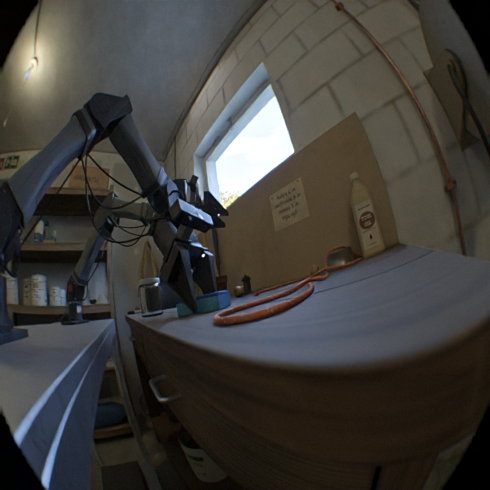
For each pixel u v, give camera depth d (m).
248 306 0.226
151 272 1.679
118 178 1.587
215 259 1.073
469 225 0.169
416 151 0.315
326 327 0.069
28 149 0.642
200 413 0.172
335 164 0.529
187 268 0.312
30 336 0.092
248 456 0.107
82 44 0.460
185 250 0.321
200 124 1.312
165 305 0.948
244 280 0.687
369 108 0.423
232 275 0.948
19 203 0.071
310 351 0.053
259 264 0.801
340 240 0.524
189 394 0.194
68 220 1.096
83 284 0.468
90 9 0.289
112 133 0.282
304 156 0.621
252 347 0.076
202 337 0.117
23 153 0.586
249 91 0.971
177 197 0.435
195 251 0.384
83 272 0.462
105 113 0.224
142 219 0.548
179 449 0.610
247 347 0.077
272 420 0.052
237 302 0.383
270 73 0.752
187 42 0.918
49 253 0.803
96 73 0.742
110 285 1.056
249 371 0.062
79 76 0.647
